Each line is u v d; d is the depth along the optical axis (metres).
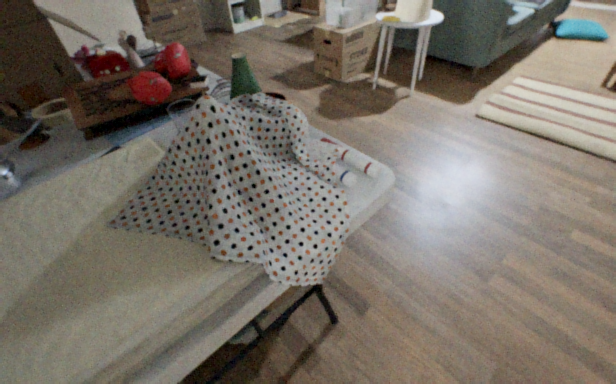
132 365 0.312
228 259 0.370
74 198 0.475
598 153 1.624
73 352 0.305
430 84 2.362
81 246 0.404
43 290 0.359
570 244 1.242
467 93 2.224
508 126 1.885
